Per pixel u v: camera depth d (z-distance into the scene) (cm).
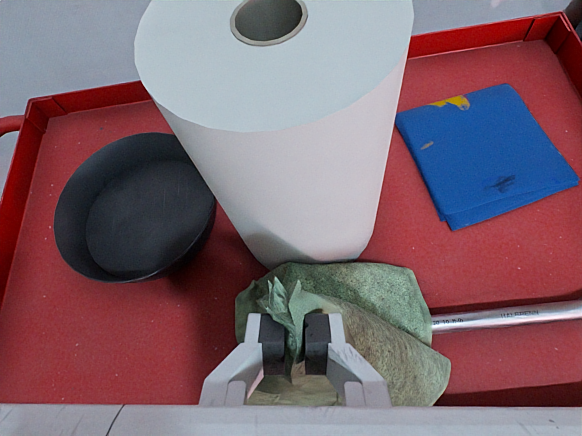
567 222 43.6
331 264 39.2
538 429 9.9
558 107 50.2
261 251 39.2
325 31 21.9
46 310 47.3
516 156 47.2
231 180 25.2
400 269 42.2
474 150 48.4
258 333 14.2
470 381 38.1
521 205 44.8
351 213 31.8
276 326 14.5
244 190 25.9
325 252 37.0
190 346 43.1
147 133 51.4
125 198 52.5
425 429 10.0
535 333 39.2
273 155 21.4
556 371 37.5
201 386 41.2
